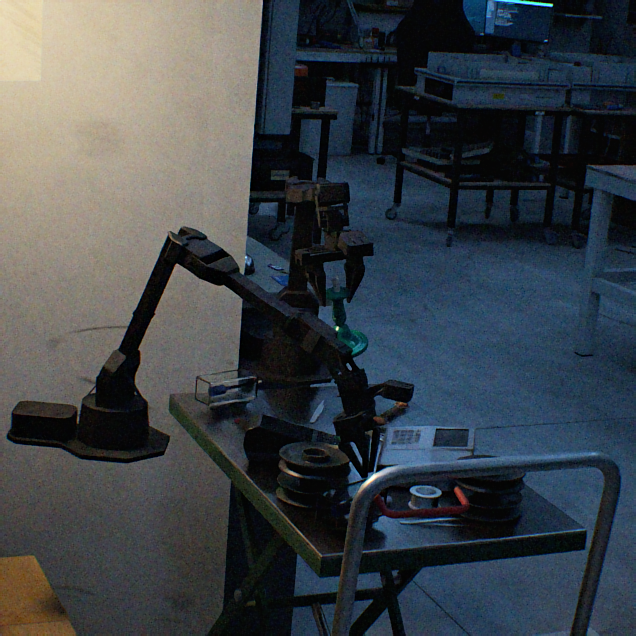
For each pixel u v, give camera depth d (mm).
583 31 12540
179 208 3280
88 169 3182
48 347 3252
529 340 6905
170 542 3483
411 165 9097
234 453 2913
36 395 3270
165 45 3172
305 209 3303
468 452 2849
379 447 3007
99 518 3401
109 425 2839
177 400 3190
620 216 9756
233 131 3279
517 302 7568
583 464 2502
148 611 3509
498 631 4057
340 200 2931
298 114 7748
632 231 9570
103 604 3461
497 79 8571
